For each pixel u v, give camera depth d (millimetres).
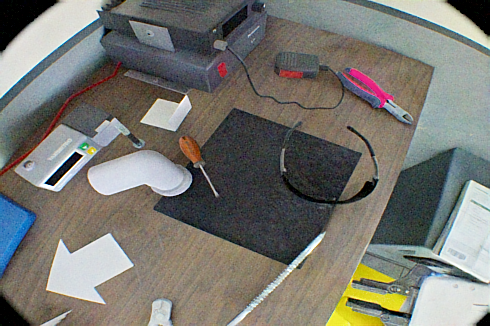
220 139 406
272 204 368
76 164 368
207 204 366
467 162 716
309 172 389
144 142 404
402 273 1161
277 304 323
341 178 387
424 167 860
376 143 416
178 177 342
